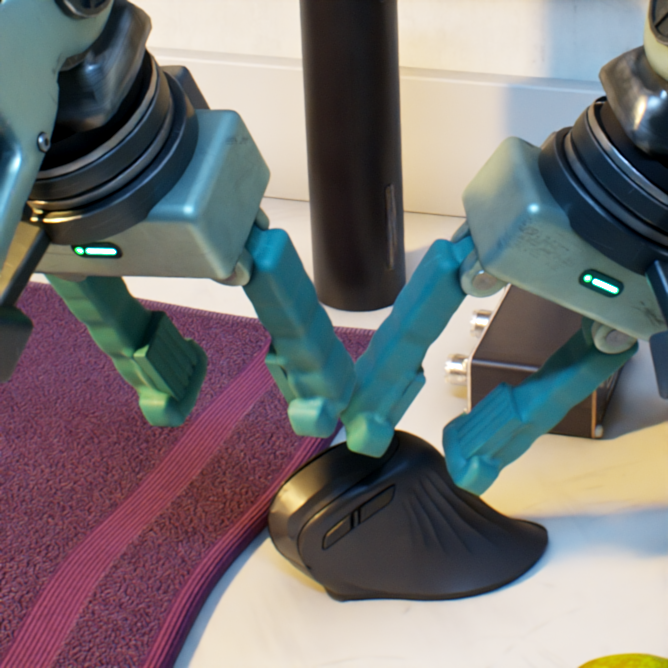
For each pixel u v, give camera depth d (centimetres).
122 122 53.1
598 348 66.1
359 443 66.1
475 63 104.1
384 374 65.5
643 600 70.1
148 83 54.1
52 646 67.2
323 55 90.0
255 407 84.8
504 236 61.1
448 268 63.1
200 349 66.2
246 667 66.7
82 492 77.9
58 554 73.3
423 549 70.5
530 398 68.0
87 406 85.1
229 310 95.4
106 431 82.9
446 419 84.3
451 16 103.5
